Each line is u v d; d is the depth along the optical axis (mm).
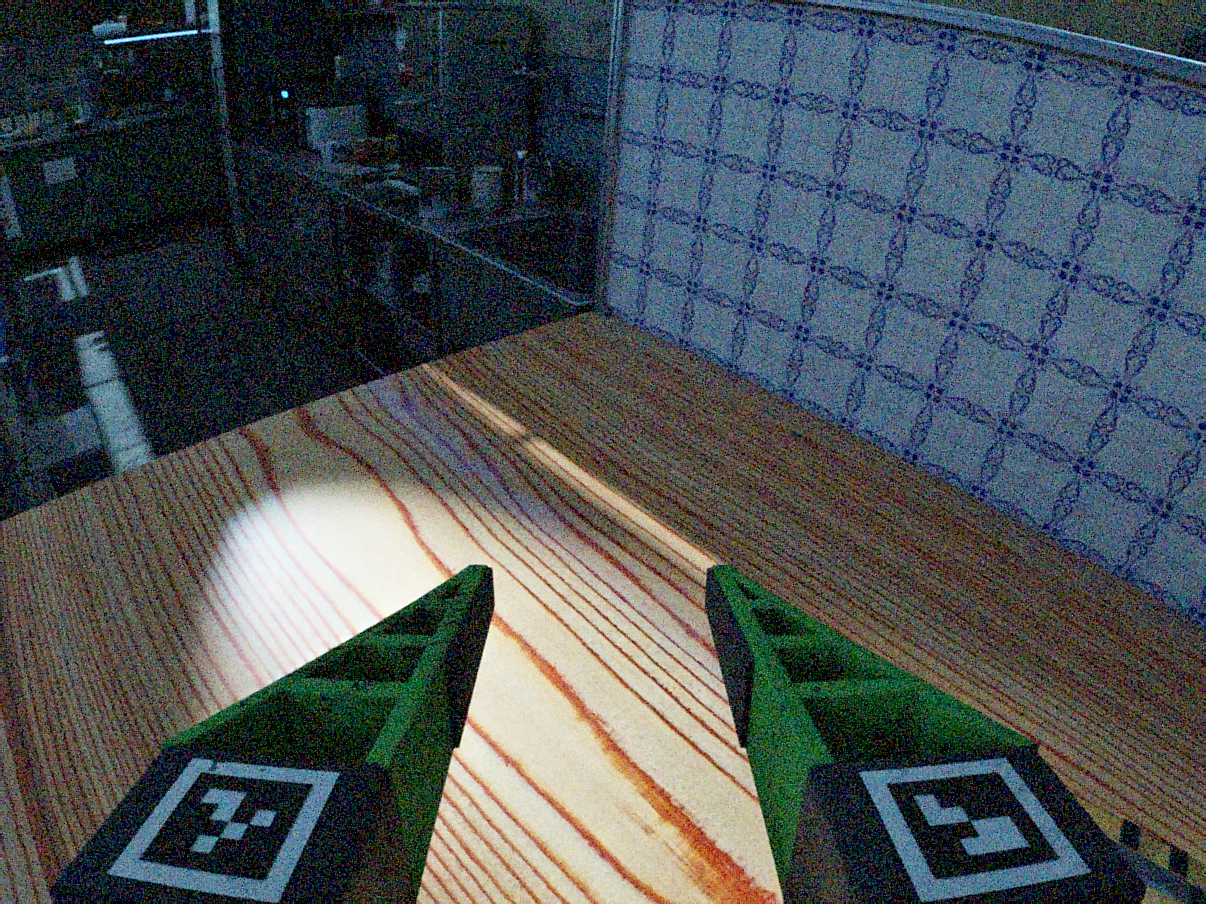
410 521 838
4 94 4787
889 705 87
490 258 1701
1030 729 639
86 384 2702
